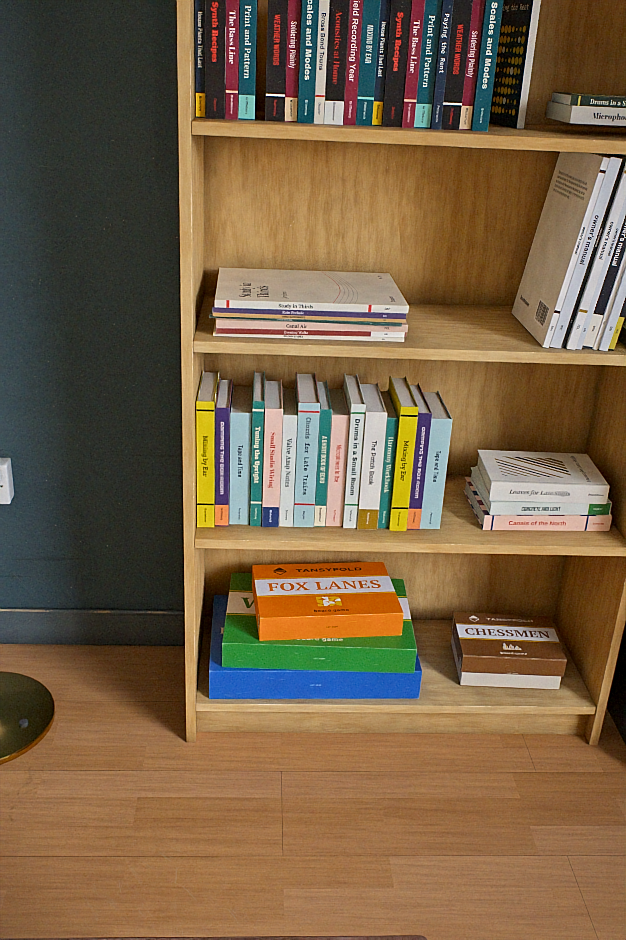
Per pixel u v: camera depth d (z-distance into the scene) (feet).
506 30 4.820
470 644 5.912
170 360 5.792
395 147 5.235
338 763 5.638
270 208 5.345
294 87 4.407
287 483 5.224
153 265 5.540
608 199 4.554
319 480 5.230
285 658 5.601
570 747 5.868
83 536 6.286
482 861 5.003
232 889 4.761
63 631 6.545
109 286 5.581
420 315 5.348
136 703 6.058
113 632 6.567
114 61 5.065
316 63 4.379
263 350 4.713
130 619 6.528
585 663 5.992
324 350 4.728
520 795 5.465
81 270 5.533
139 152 5.268
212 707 5.648
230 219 5.361
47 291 5.576
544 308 4.936
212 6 4.222
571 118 4.474
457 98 4.445
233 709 5.662
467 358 4.780
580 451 6.088
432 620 6.582
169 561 6.398
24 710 5.861
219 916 4.610
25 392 5.838
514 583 6.496
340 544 5.209
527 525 5.425
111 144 5.243
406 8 4.278
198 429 5.032
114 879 4.783
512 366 5.817
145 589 6.483
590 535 5.419
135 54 5.055
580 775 5.642
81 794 5.308
